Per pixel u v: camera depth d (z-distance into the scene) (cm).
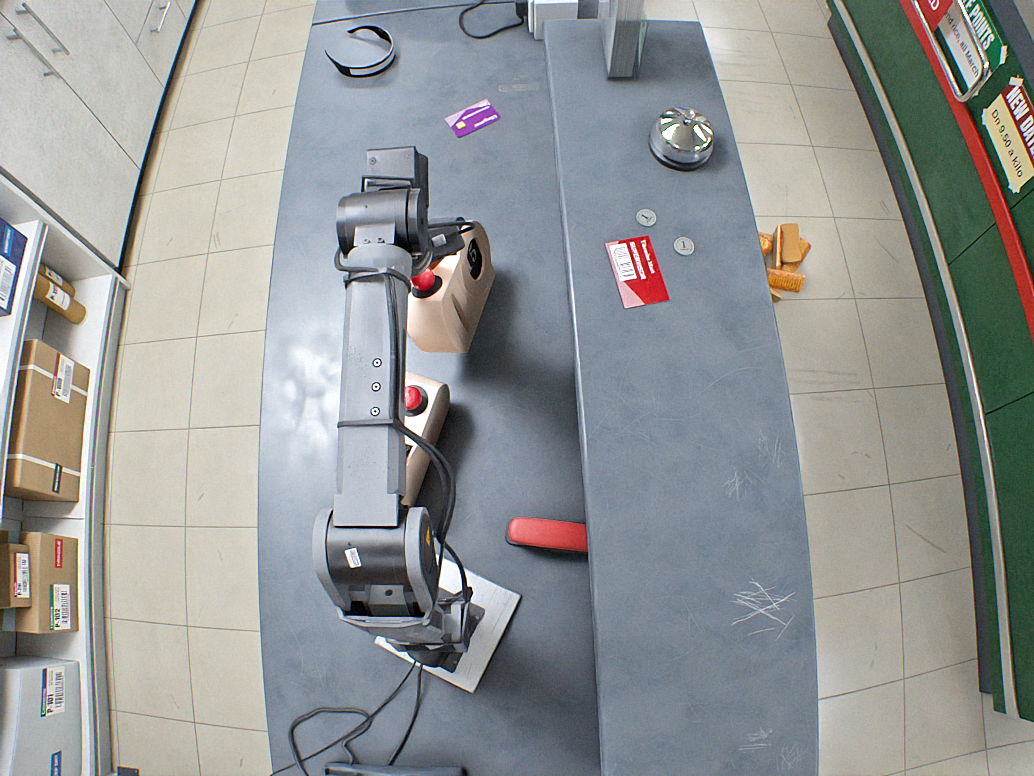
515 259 100.3
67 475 156.5
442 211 102.9
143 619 165.4
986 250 151.6
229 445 180.3
